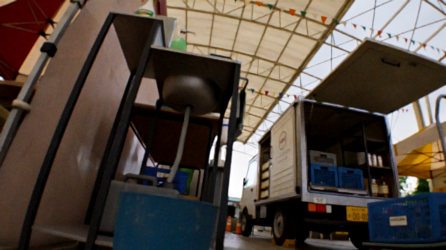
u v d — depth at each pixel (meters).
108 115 1.407
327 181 2.667
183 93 0.967
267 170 4.288
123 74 1.514
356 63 2.159
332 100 2.919
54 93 0.811
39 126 0.748
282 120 3.422
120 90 1.508
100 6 1.013
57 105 0.841
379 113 3.077
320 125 3.749
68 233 0.593
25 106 0.652
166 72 0.995
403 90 2.448
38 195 0.598
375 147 3.220
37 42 3.522
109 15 0.897
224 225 0.642
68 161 0.974
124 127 0.718
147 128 1.632
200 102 1.016
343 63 2.199
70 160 0.991
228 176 0.701
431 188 6.837
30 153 0.721
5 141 0.609
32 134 0.716
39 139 0.759
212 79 1.003
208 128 1.500
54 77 0.798
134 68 1.257
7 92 1.101
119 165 1.733
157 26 0.905
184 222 0.409
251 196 4.661
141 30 0.986
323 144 4.509
